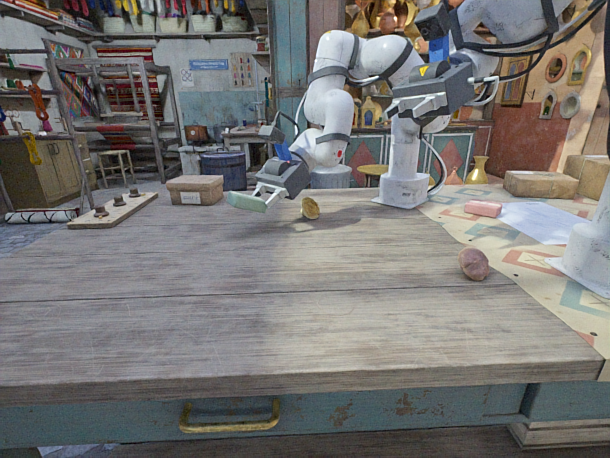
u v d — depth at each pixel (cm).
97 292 51.8
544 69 389.5
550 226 75.5
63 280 55.6
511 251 63.3
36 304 48.9
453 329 42.0
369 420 45.9
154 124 445.9
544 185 96.1
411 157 89.0
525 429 82.7
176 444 87.2
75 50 470.3
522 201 94.9
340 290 51.6
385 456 83.3
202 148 509.5
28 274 57.9
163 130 551.6
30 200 354.5
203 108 540.4
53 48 426.8
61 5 446.1
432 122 77.1
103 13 469.2
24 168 341.3
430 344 39.4
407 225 78.1
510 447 85.0
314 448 85.6
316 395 43.6
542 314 44.6
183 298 49.8
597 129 319.2
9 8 342.2
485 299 48.2
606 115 309.7
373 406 44.9
